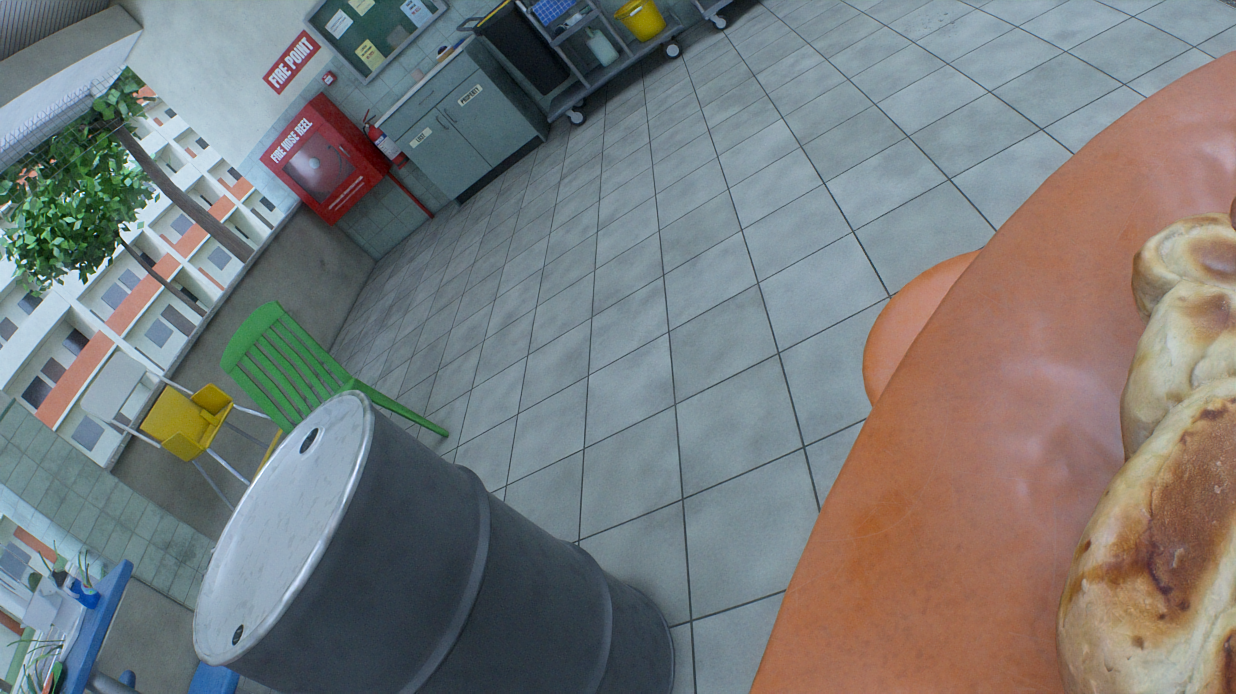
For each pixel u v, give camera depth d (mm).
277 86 4193
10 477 2069
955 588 224
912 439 281
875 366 701
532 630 873
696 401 1559
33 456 2218
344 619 684
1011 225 316
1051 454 228
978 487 244
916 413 288
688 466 1434
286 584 698
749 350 1553
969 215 1338
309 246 4679
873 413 306
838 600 255
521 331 2458
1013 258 302
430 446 2334
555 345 2206
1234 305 145
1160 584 121
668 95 3242
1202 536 119
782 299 1594
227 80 4123
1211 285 158
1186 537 122
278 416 2097
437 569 778
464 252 3688
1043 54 1493
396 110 4008
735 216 2000
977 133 1488
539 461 1820
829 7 2714
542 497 1702
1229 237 155
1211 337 146
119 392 2675
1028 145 1335
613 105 3774
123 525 2515
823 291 1512
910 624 227
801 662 246
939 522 246
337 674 701
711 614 1139
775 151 2112
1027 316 276
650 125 3090
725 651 1067
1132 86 1189
